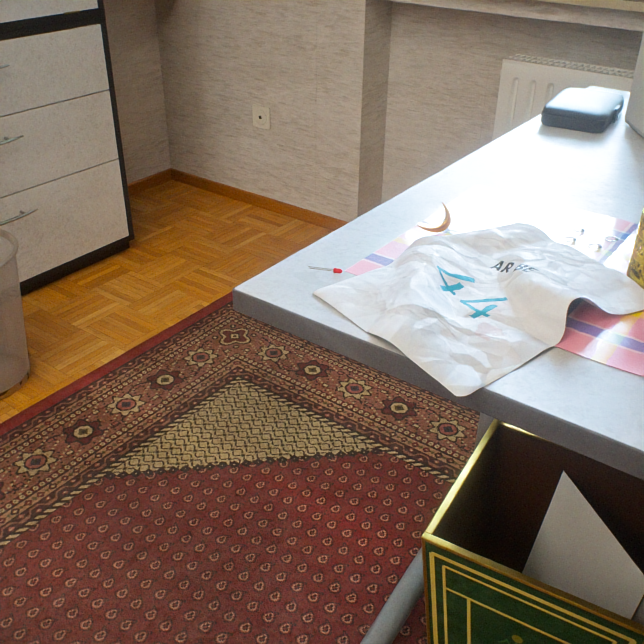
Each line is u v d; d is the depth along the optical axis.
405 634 1.247
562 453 1.098
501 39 2.181
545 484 1.133
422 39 2.328
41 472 1.566
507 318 0.669
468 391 0.577
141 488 1.530
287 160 2.662
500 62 2.211
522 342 0.634
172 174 3.045
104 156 2.262
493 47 2.205
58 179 2.156
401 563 1.374
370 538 1.424
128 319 2.115
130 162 2.873
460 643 1.022
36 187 2.105
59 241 2.228
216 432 1.684
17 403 1.778
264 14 2.457
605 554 1.015
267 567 1.362
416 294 0.662
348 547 1.405
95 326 2.078
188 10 2.645
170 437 1.667
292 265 0.761
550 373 0.604
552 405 0.568
